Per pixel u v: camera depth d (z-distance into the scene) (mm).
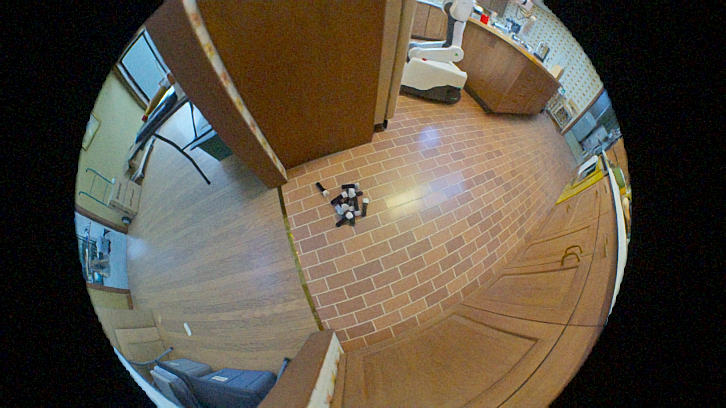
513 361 155
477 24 650
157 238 882
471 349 310
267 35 309
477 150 1114
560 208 692
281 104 613
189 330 651
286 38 349
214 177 1059
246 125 531
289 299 805
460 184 1013
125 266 704
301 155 989
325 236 917
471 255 862
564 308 138
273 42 344
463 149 1111
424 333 570
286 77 502
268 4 201
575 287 144
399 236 913
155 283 735
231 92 404
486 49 794
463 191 996
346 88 656
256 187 1018
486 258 849
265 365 645
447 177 1028
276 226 935
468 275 824
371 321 768
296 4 237
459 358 302
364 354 571
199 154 1155
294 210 965
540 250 532
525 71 599
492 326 350
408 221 939
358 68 568
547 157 1168
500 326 318
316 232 925
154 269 779
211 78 290
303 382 289
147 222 932
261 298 799
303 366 388
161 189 1056
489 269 824
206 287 793
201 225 934
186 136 1280
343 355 605
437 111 1244
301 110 689
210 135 805
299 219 948
